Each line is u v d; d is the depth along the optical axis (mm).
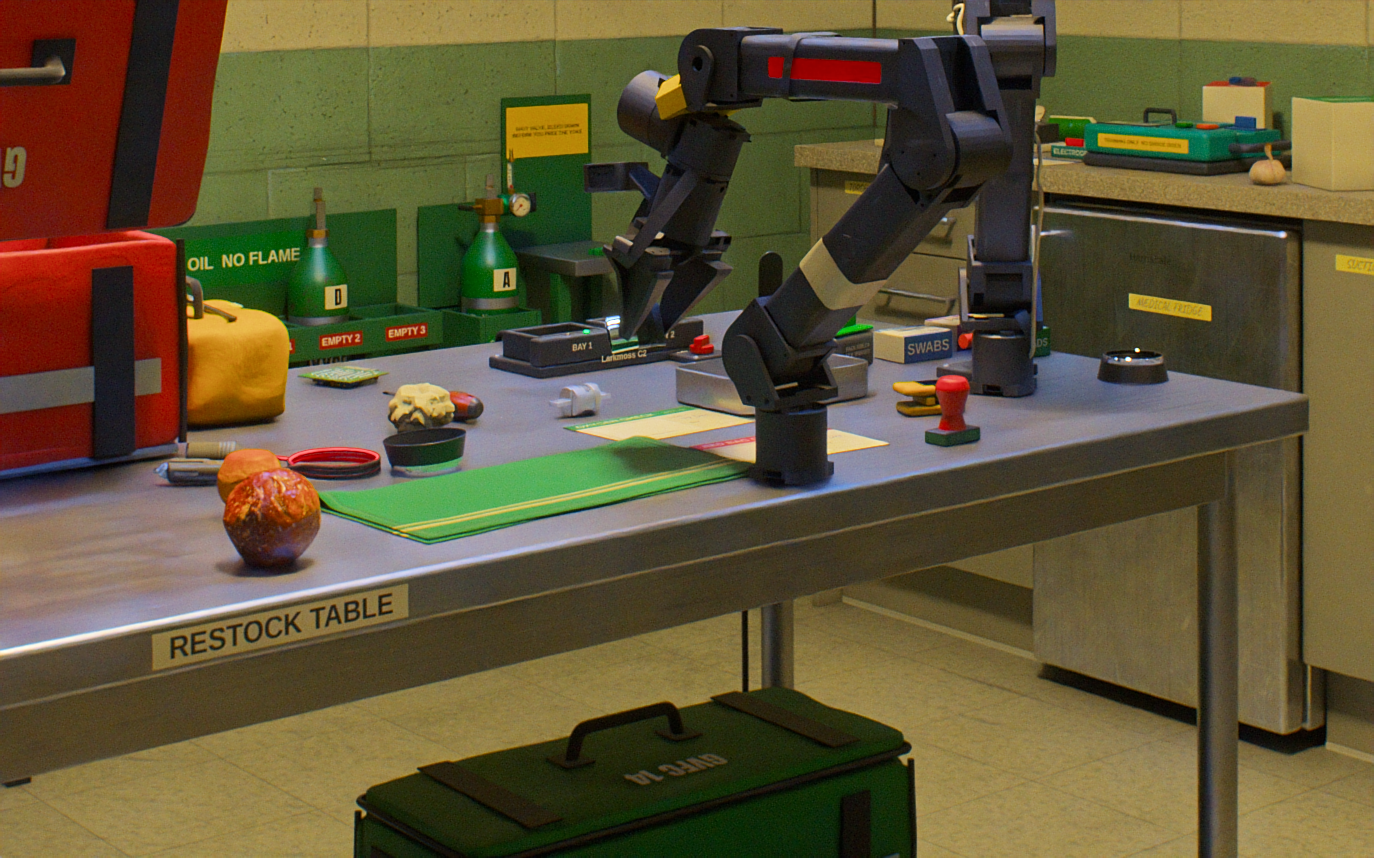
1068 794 3760
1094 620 4208
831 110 5456
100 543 1850
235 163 4518
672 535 1915
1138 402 2388
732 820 2498
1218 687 2424
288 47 4585
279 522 1757
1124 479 2316
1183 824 3630
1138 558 4129
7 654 1571
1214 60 4788
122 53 2033
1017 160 2377
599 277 4982
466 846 2333
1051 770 3869
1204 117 4462
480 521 1898
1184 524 4051
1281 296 3891
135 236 2204
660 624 1963
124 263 2124
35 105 2001
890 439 2218
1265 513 3922
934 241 4549
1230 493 2421
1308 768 3872
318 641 1716
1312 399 3896
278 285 4545
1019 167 2380
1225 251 3974
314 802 3742
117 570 1770
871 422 2297
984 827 3622
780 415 2032
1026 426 2274
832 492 2023
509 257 4704
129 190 2077
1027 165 2379
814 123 5425
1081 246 4214
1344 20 4551
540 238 4930
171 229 4406
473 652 1849
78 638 1603
